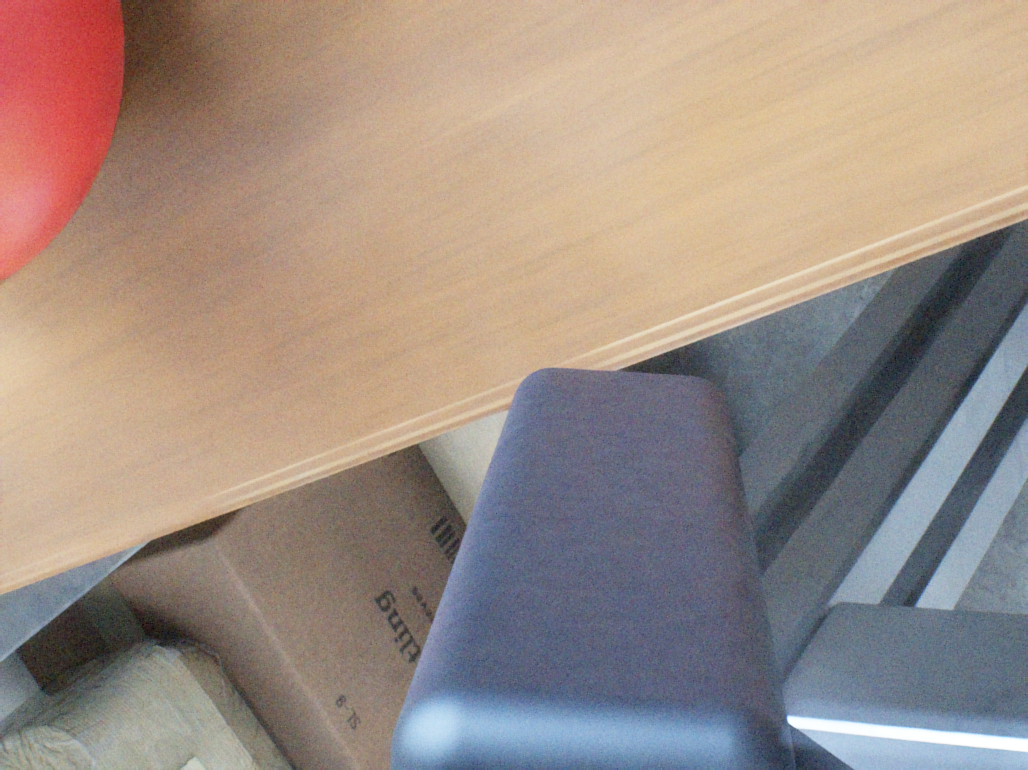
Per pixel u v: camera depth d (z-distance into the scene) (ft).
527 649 0.195
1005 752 0.823
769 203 0.557
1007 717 0.858
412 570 3.878
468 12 0.581
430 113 0.609
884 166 0.530
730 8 0.532
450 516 4.022
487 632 0.200
